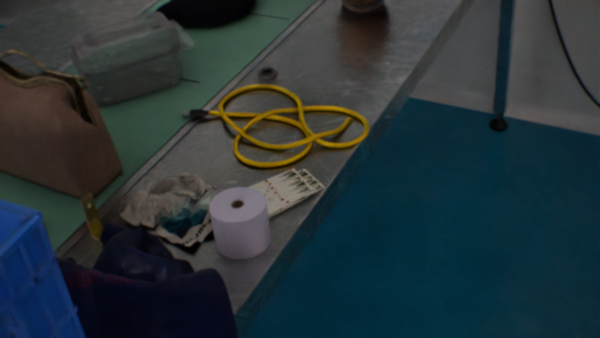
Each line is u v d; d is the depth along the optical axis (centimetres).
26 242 54.1
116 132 114.5
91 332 76.3
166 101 120.5
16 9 333.5
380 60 125.6
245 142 109.7
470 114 249.4
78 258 92.6
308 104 116.5
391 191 220.9
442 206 213.8
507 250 197.5
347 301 188.1
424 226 207.7
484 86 249.1
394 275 193.9
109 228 86.1
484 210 210.9
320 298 189.6
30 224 53.6
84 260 92.2
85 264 91.6
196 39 136.9
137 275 77.5
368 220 211.6
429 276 192.5
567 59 224.9
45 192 103.9
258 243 89.9
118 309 75.7
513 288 186.6
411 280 192.0
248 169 104.5
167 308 76.3
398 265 196.6
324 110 114.8
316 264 199.4
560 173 221.1
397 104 119.3
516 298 183.8
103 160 100.5
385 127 116.3
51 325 57.7
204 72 126.9
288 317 185.4
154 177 104.7
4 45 142.6
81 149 97.9
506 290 186.2
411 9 140.1
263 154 107.0
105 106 120.9
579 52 226.5
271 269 89.7
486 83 248.1
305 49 130.6
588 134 235.6
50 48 139.5
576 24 221.9
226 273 88.7
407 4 142.0
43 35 144.4
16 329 66.3
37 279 55.2
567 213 206.9
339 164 103.8
